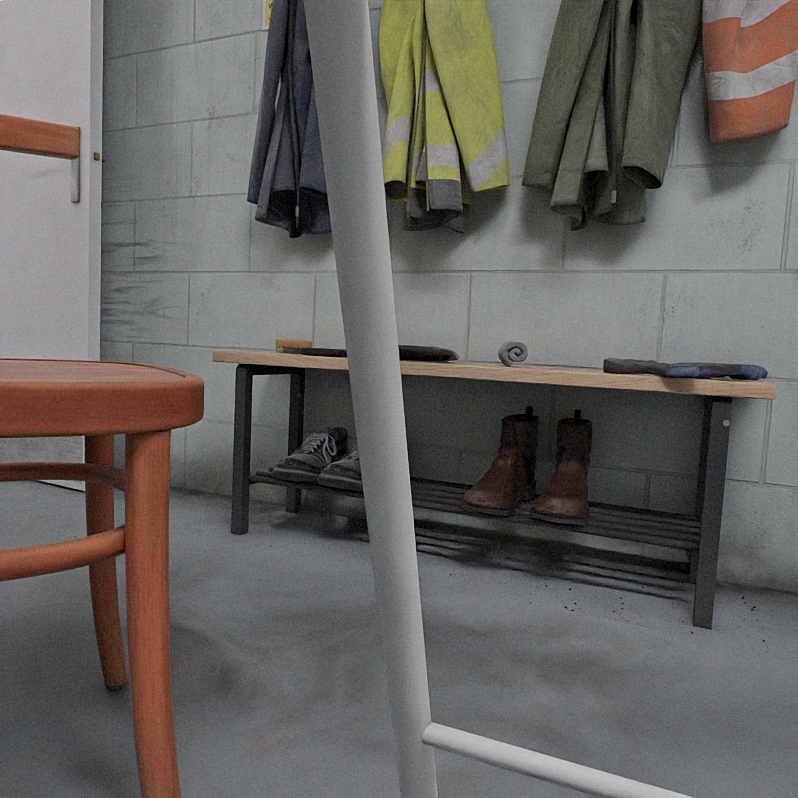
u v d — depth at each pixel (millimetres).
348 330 153
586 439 1355
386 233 145
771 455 1323
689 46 1290
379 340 152
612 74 1250
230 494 1895
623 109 1282
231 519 1540
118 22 1969
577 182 1269
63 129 845
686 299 1371
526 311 1511
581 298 1458
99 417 464
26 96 1883
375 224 142
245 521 1545
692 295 1366
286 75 1541
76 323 1829
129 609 513
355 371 157
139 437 497
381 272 147
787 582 1323
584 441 1351
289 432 1744
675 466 1398
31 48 1861
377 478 166
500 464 1364
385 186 1541
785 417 1309
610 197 1291
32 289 1915
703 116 1338
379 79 1629
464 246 1563
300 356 1427
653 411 1410
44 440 1923
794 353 1296
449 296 1586
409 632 187
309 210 1626
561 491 1263
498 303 1537
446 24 1359
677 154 1362
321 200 1613
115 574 824
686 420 1384
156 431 504
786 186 1286
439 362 1404
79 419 456
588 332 1456
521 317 1516
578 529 1225
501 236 1525
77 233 1807
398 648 189
